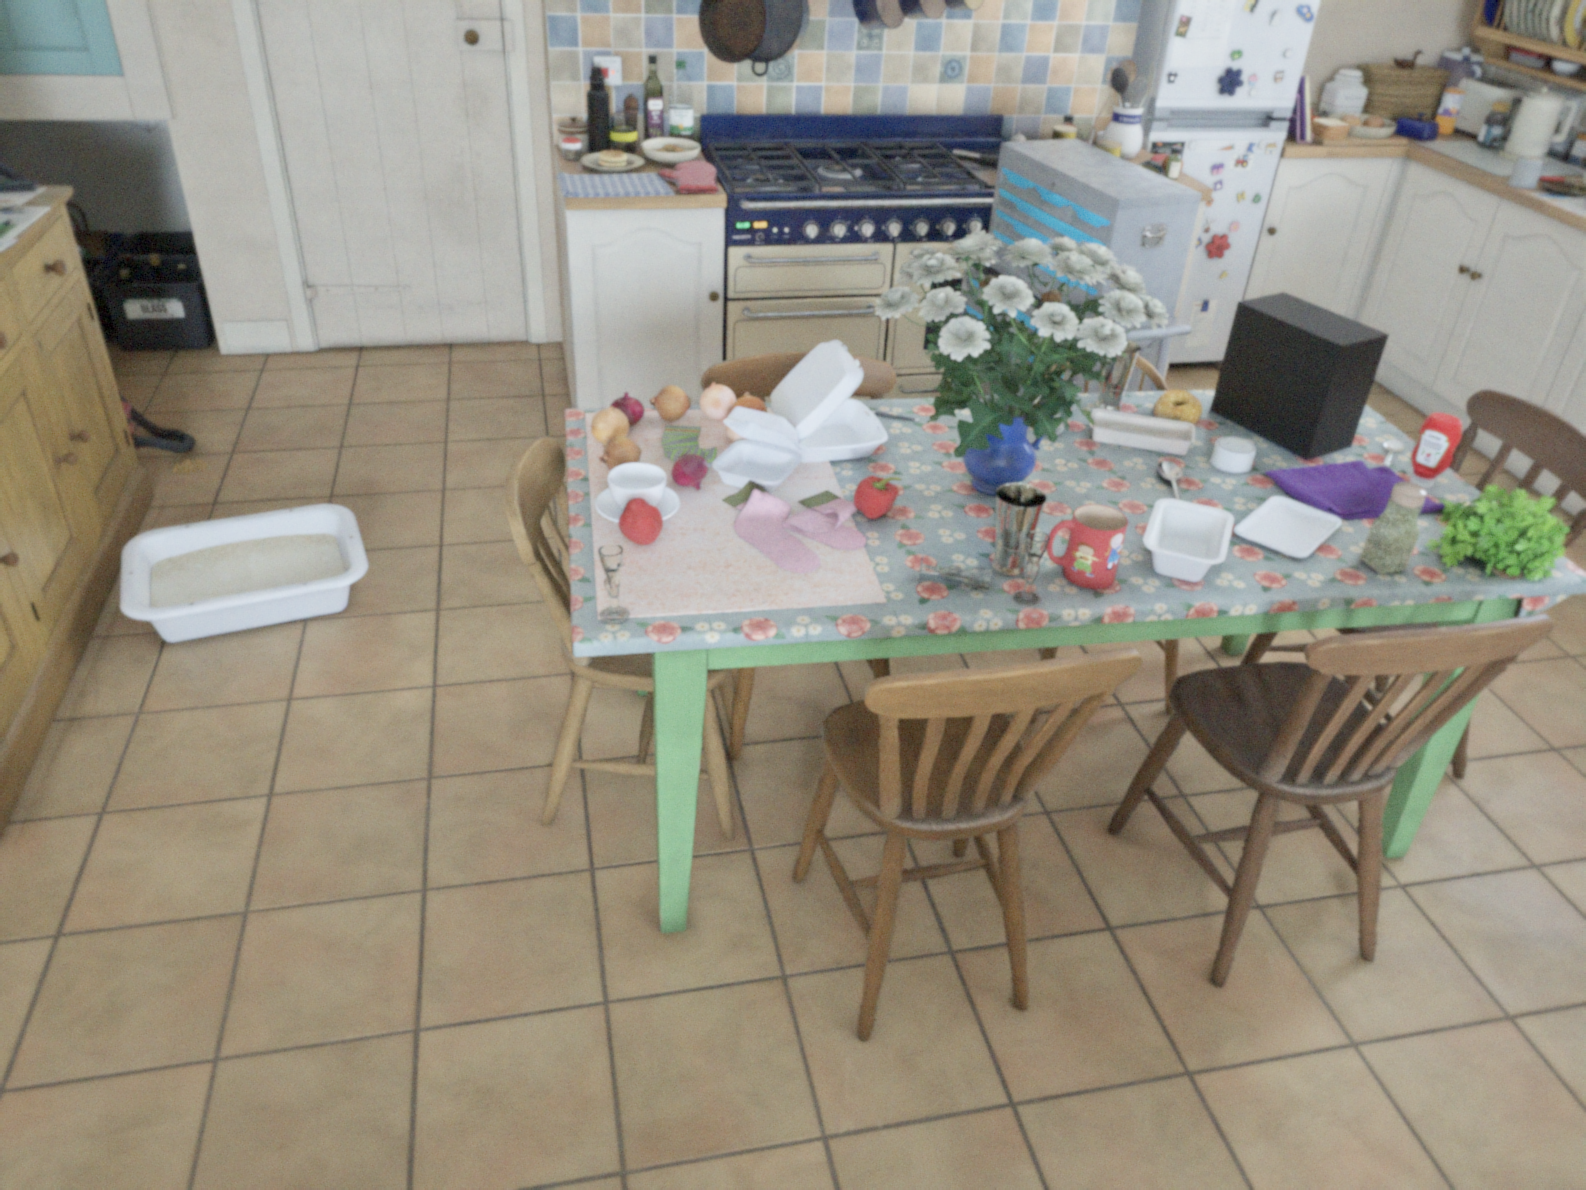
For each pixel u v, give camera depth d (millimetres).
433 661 3143
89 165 4863
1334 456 2667
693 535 2253
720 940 2426
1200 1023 2314
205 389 4423
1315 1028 2317
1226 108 4385
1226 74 4304
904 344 4071
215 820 2635
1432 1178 2072
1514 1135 2148
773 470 2478
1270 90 4384
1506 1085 2232
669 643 1992
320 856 2562
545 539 2460
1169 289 3320
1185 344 4903
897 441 2626
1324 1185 2052
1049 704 1853
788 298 3910
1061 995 2354
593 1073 2164
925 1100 2150
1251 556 2290
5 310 2826
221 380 4493
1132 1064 2232
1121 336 2088
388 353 4772
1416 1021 2342
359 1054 2173
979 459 2385
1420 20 4983
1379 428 2801
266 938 2377
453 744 2876
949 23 4117
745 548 2224
